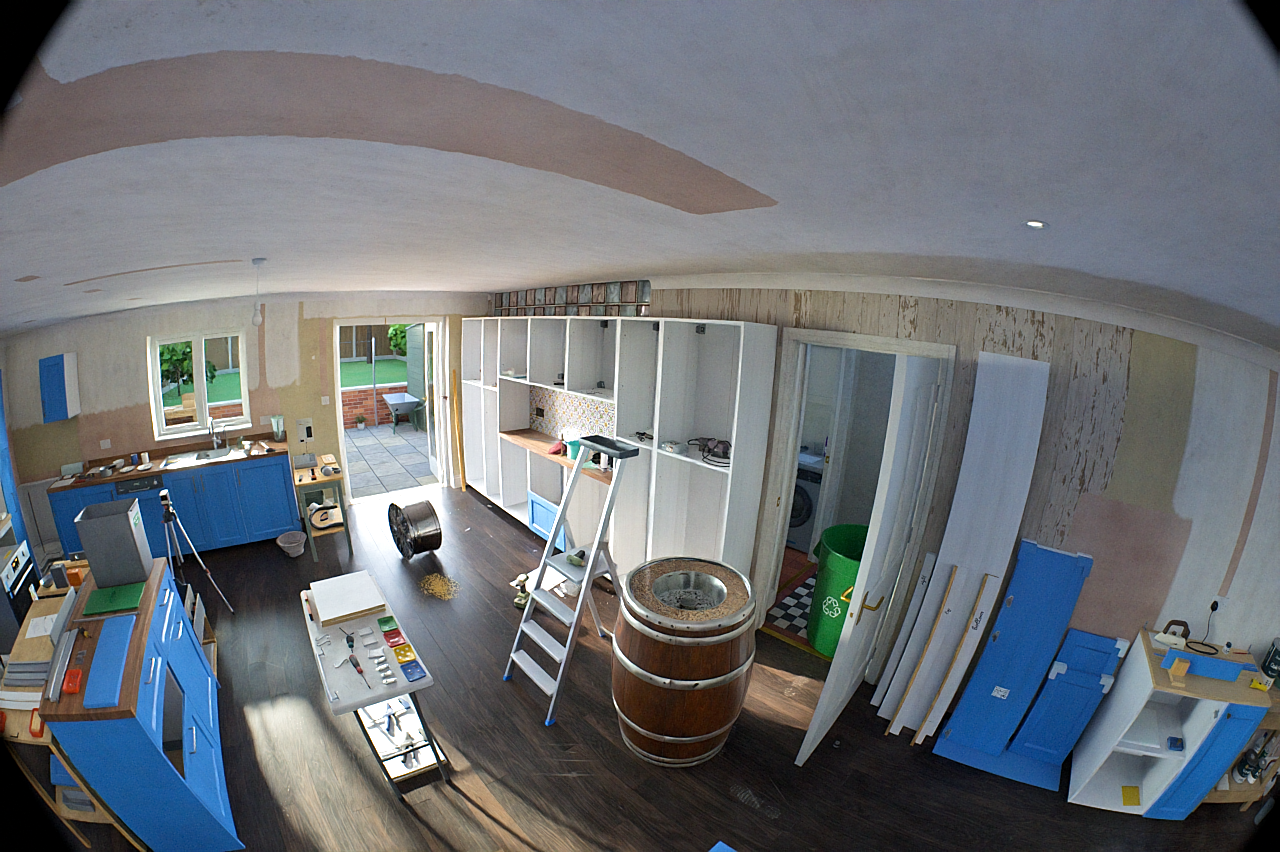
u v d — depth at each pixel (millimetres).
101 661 519
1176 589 1046
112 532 925
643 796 1621
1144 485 1237
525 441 4171
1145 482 1232
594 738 1968
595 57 468
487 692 2194
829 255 1770
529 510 4165
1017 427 1686
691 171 940
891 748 1805
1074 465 1520
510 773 1664
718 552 3103
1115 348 1311
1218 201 239
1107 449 1387
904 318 2080
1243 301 451
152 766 473
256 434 3400
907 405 1519
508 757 1761
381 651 1459
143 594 988
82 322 1580
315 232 1294
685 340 2913
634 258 2350
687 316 3085
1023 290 1565
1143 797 676
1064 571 1497
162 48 134
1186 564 1015
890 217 1074
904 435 1566
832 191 956
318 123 517
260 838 779
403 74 444
